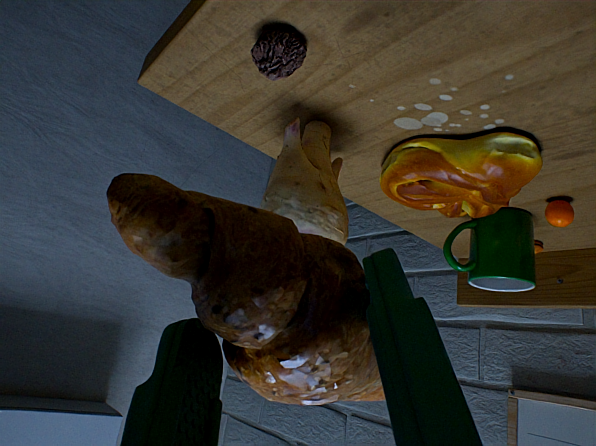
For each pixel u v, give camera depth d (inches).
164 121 48.20
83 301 39.92
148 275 44.46
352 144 16.98
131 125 45.50
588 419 21.39
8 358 35.23
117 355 41.31
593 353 22.49
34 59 39.76
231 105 15.73
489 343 27.05
